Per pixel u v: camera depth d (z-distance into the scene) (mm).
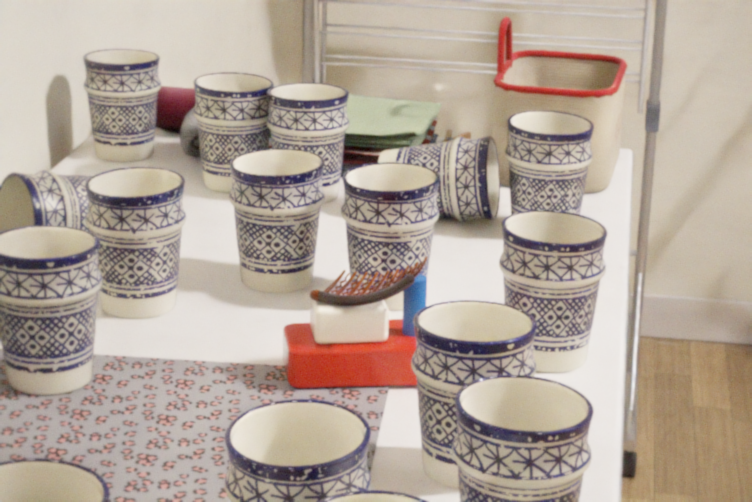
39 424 1159
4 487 876
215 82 1689
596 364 1284
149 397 1205
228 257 1492
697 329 3323
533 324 1072
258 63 2764
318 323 1218
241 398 1206
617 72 1741
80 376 1211
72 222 1438
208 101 1634
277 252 1393
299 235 1394
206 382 1231
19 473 878
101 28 1922
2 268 1169
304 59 2894
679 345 3309
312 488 886
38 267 1160
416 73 3250
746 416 3004
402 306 1378
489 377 991
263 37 2788
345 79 3277
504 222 1261
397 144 1707
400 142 1705
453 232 1570
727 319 3307
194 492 1070
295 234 1391
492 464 937
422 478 1100
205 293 1407
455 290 1427
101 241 1329
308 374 1218
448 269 1475
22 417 1169
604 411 1204
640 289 2917
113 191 1373
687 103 3187
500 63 1714
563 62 1815
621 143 3234
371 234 1351
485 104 3250
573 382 1251
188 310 1370
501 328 1110
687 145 3215
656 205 3264
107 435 1145
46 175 1448
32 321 1177
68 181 1454
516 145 1527
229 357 1281
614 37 3167
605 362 1288
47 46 1746
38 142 1740
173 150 1806
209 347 1299
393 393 1225
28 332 1181
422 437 1095
